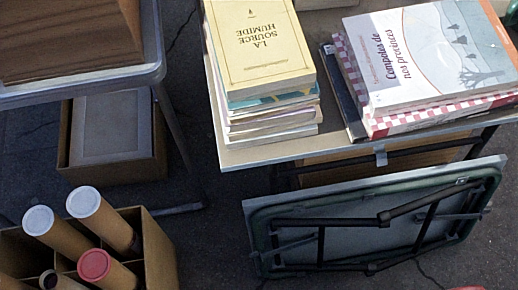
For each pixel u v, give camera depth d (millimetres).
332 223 1072
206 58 820
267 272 1298
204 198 1385
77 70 805
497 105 730
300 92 665
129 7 771
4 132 1597
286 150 737
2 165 1541
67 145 1449
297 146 739
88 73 813
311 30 842
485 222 1416
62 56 769
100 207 884
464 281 1340
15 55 745
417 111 707
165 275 1195
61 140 1407
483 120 752
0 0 641
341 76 774
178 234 1423
